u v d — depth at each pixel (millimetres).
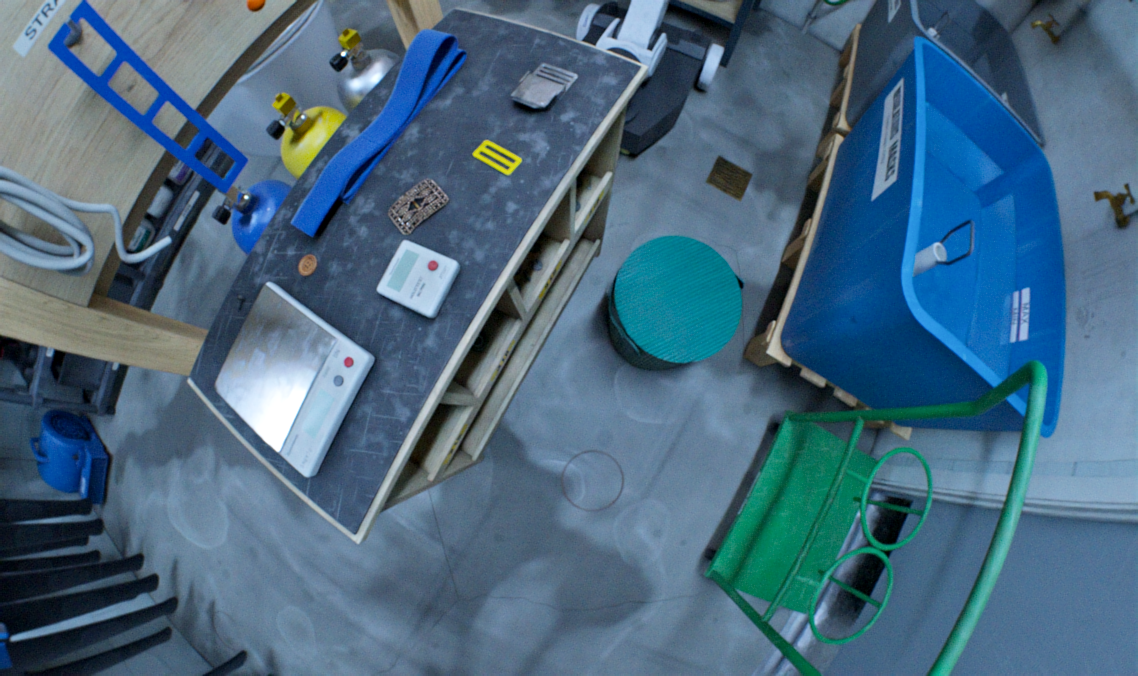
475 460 1060
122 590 659
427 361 451
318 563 1103
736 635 1069
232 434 1184
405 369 449
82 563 659
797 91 1509
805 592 964
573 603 1101
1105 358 379
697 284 954
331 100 1203
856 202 849
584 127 517
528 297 820
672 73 1297
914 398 763
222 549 1087
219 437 1180
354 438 431
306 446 403
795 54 1567
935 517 815
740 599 781
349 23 1605
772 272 1323
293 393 410
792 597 962
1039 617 323
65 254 201
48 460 772
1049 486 438
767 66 1536
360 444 430
